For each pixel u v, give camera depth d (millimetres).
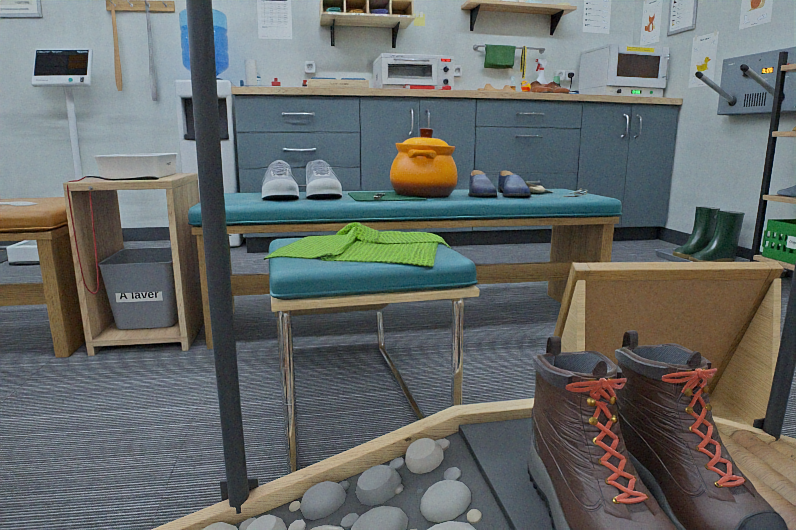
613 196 3272
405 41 3379
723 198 2909
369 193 1807
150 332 1608
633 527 490
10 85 3018
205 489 953
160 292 1609
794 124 2434
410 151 1655
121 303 1598
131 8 3029
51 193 3204
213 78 649
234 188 3043
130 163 1528
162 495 933
